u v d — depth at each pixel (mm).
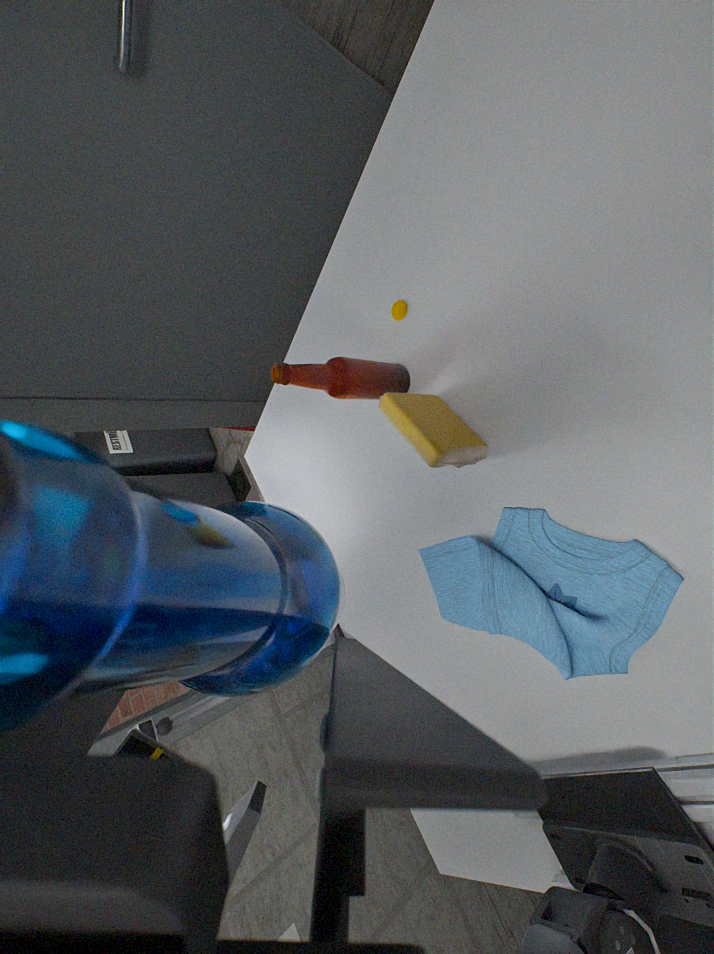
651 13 337
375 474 697
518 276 456
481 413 519
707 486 357
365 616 784
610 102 367
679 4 323
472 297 504
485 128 459
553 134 407
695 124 327
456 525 579
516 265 456
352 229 649
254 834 748
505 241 461
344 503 780
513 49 423
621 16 352
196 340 1127
